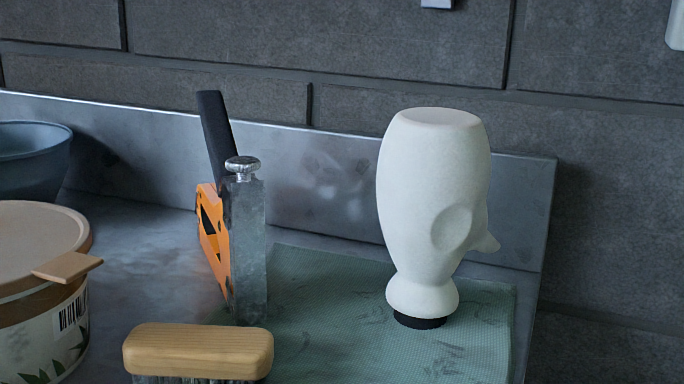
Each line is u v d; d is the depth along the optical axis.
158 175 0.708
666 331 0.600
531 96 0.575
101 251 0.610
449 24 0.574
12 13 0.737
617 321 0.613
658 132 0.543
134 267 0.581
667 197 0.557
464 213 0.448
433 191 0.436
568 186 0.583
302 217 0.662
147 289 0.545
